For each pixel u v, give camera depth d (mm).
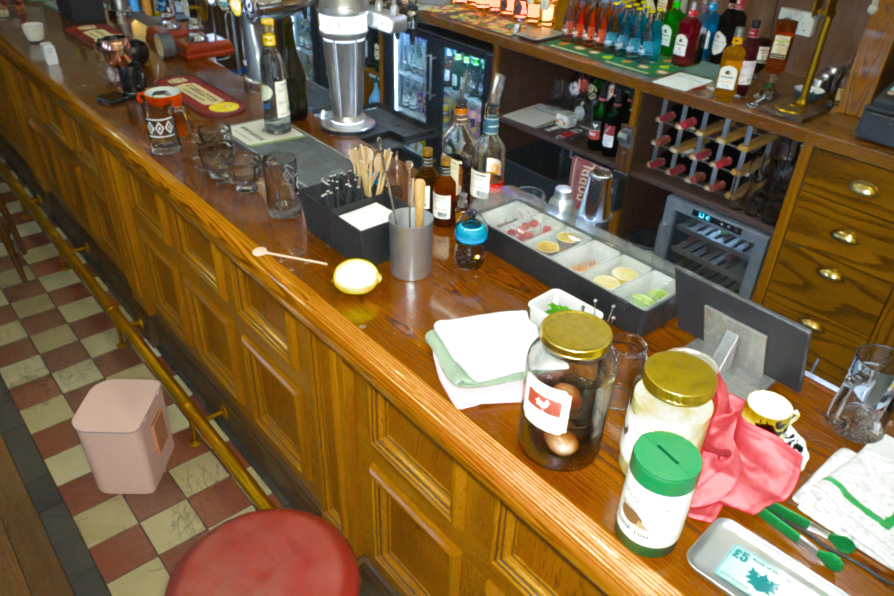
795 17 2838
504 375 1228
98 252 3305
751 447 1076
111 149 2158
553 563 1263
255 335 2043
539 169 3956
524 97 3687
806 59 2894
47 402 2647
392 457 1575
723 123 2935
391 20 2025
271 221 1713
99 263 3350
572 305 1393
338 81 2130
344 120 2192
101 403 2239
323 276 1515
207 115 2291
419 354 1304
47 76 2581
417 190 1438
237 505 2281
